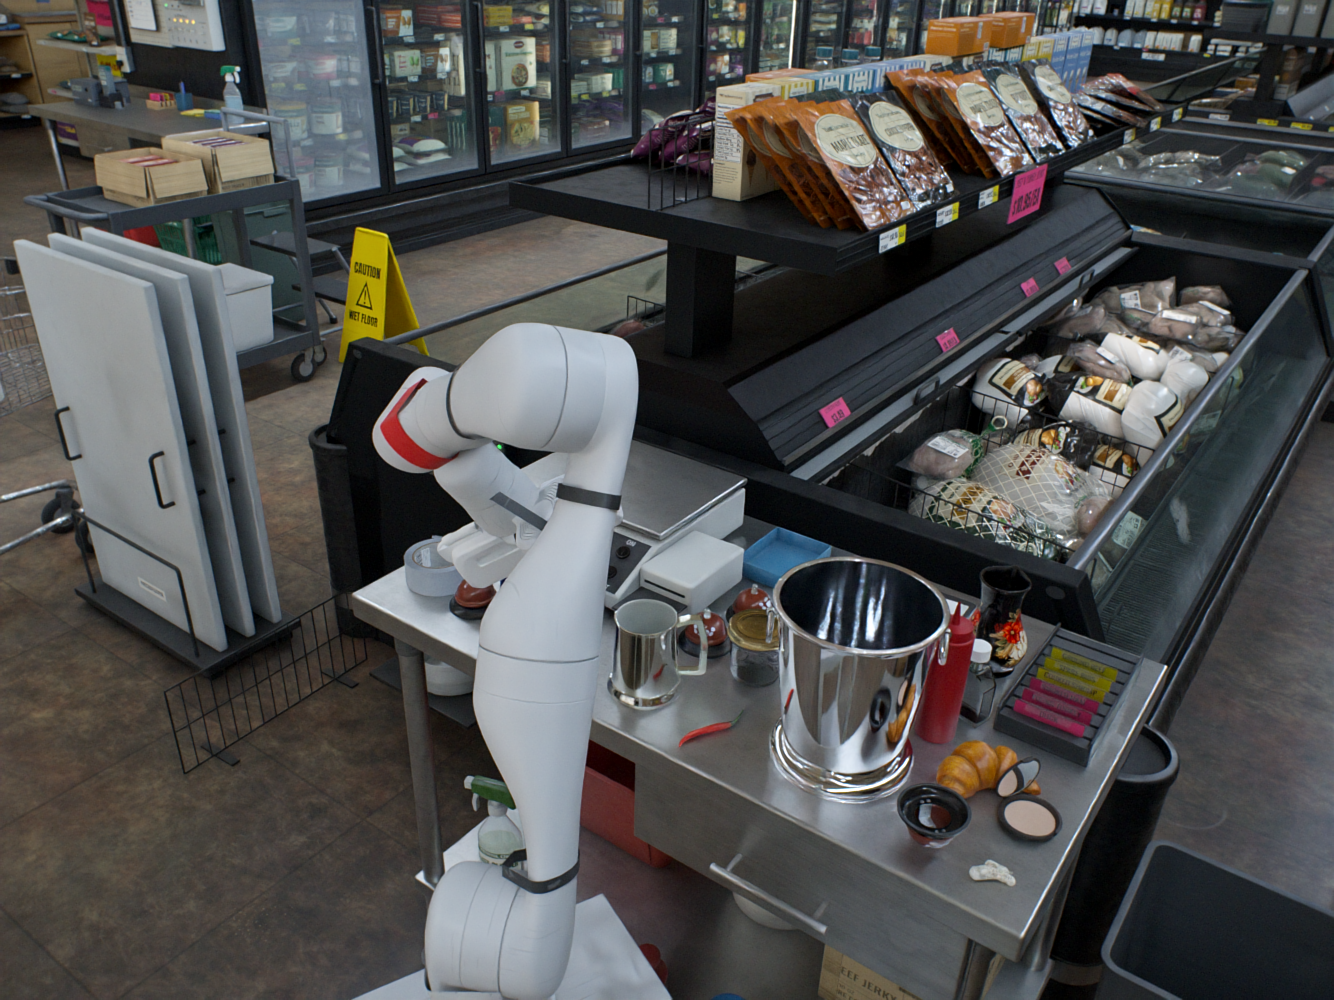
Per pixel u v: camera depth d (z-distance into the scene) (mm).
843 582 1401
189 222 5099
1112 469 2887
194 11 5134
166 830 2410
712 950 1908
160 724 2720
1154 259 3750
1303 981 1568
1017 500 2633
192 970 2096
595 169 2358
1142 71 15539
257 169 4235
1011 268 3049
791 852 1353
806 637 1234
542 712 780
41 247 2643
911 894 1242
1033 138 2581
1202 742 2782
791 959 1897
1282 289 3555
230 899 2248
